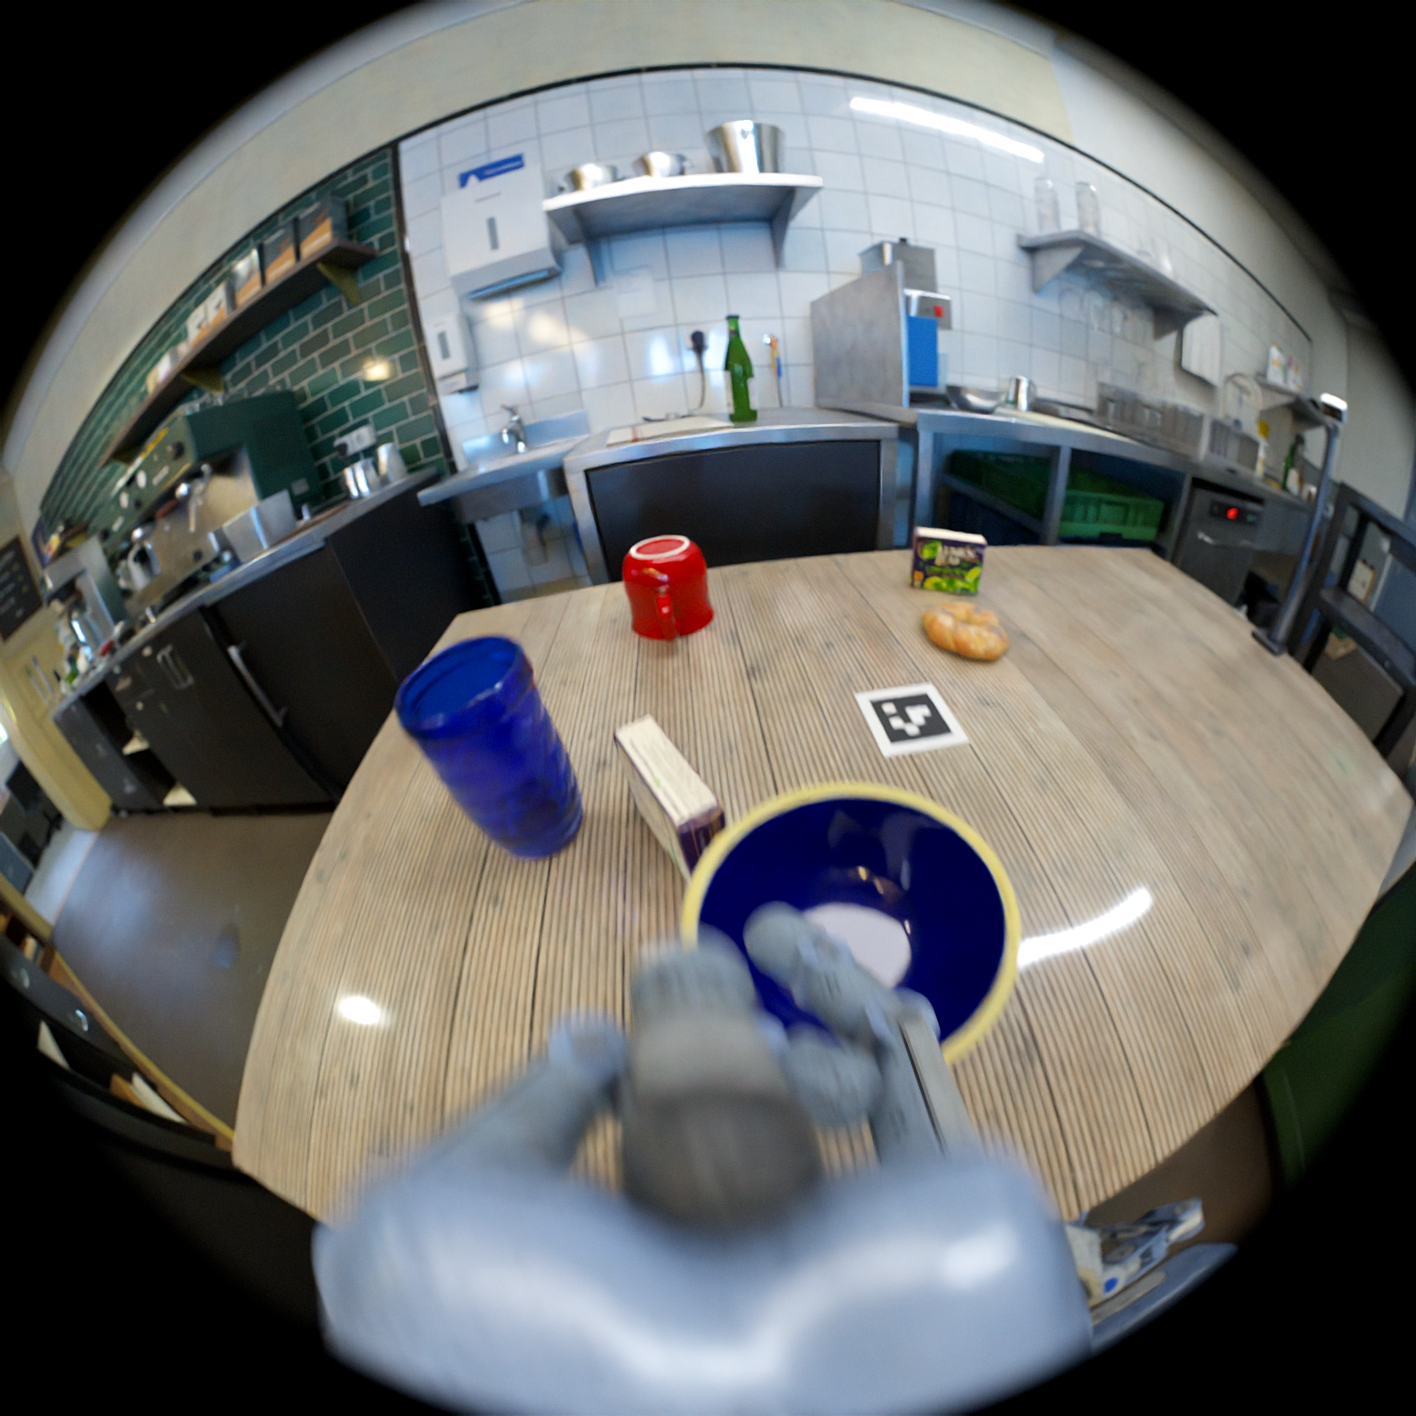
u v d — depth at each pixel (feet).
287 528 2.426
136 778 3.387
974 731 1.083
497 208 1.976
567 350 3.279
